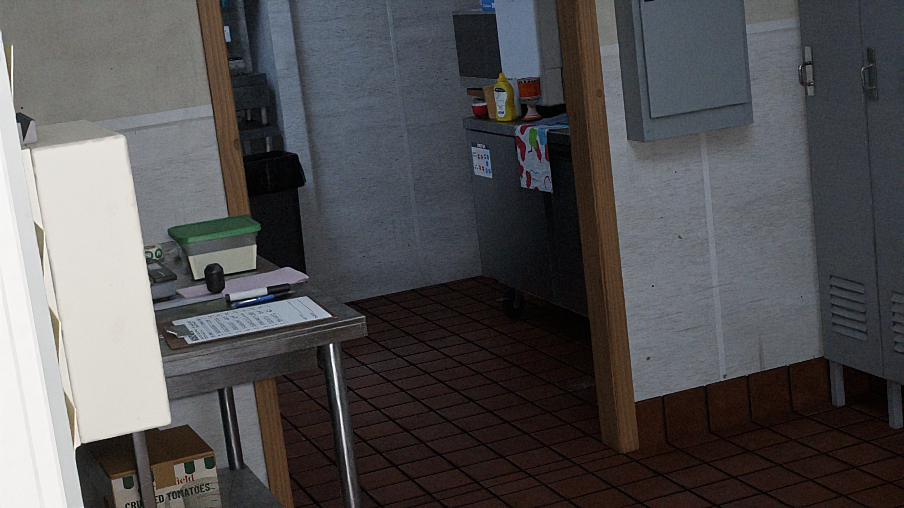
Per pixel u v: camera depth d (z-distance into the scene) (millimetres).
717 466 4373
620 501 4194
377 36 6954
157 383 1086
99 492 3680
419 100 7073
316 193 6950
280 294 3091
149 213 3950
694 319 4611
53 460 673
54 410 845
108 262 1061
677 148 4507
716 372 4667
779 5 4569
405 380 5653
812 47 4504
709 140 4543
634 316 4532
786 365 4757
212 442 4100
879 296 4417
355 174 7007
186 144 3961
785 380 4756
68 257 1050
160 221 3964
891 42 4154
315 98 6886
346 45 6906
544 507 4218
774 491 4130
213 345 2755
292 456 4926
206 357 2741
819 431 4561
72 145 1041
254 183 6472
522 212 5889
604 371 4576
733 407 4697
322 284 6959
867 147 4345
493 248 6244
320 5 6835
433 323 6480
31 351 663
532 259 5881
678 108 4352
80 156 1043
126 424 1081
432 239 7195
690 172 4534
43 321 836
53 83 3815
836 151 4486
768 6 4555
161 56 3905
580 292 5518
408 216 7133
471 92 6884
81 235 1051
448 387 5496
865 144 4348
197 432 4080
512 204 5969
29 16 3771
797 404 4784
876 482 4105
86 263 1055
